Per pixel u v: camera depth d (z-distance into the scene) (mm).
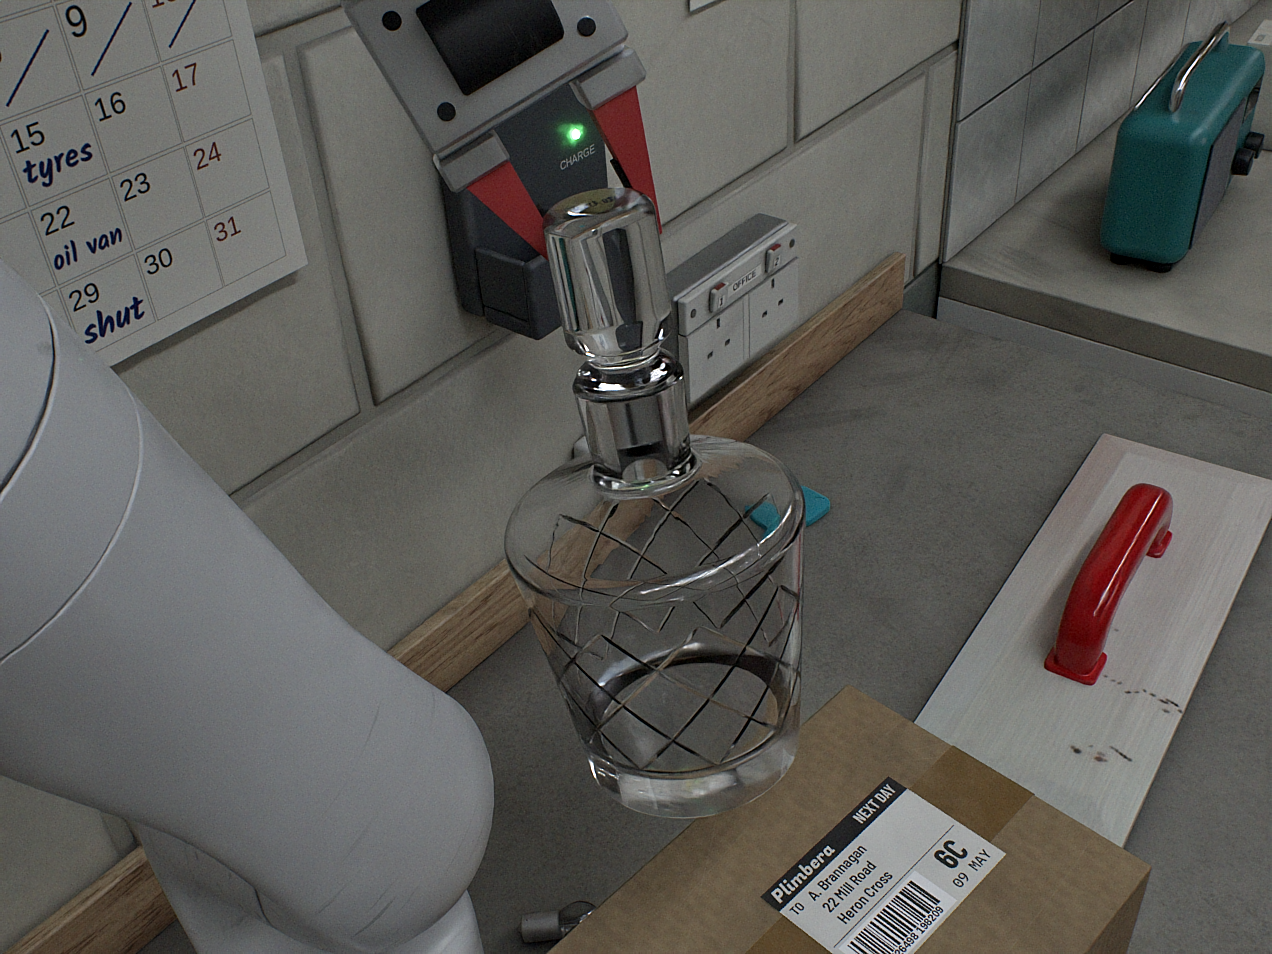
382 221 715
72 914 693
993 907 604
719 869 630
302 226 675
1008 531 984
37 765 290
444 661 873
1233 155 1328
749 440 1101
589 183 806
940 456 1065
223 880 410
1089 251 1326
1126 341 1236
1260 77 1329
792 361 1118
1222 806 771
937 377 1159
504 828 793
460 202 730
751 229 993
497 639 914
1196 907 719
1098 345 1257
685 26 867
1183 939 704
